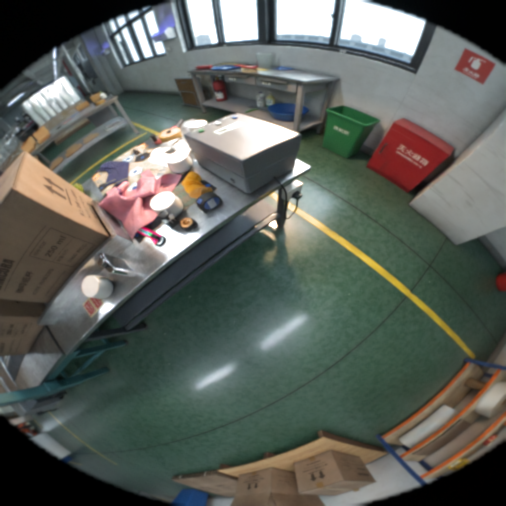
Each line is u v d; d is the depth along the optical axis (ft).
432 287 3.759
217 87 4.568
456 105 1.689
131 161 2.315
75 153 4.492
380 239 4.152
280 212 3.458
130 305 2.951
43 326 1.483
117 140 5.774
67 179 5.190
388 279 3.855
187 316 3.661
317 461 1.685
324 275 3.913
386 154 3.944
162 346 3.431
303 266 3.977
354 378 3.162
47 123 4.514
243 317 3.664
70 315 1.595
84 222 1.314
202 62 3.950
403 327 3.497
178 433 2.523
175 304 3.738
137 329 3.154
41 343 1.412
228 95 5.620
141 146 2.436
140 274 1.772
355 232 4.207
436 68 1.050
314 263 3.994
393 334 3.459
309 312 3.682
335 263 3.989
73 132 6.838
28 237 0.832
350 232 4.207
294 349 3.442
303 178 4.690
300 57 2.585
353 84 2.881
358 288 3.814
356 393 3.016
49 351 1.388
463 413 1.320
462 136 2.314
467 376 2.539
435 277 3.834
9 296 0.821
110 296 1.692
